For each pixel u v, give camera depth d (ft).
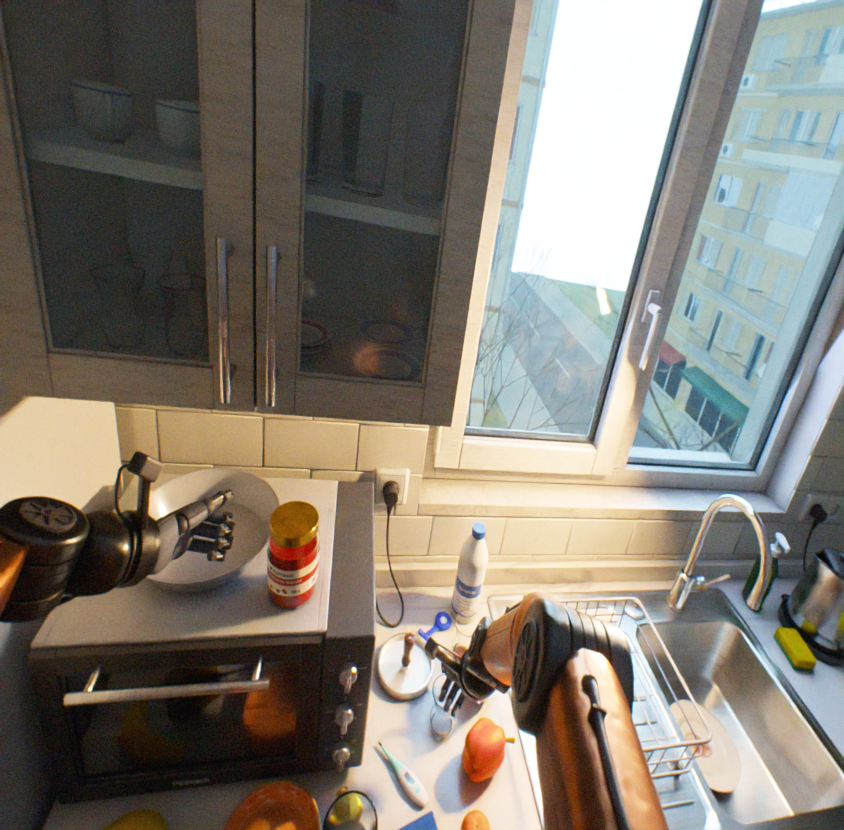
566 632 1.330
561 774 1.060
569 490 4.298
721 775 3.756
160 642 2.166
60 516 1.408
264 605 2.403
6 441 1.942
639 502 4.377
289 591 2.346
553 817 1.044
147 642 2.150
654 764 3.175
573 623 1.363
